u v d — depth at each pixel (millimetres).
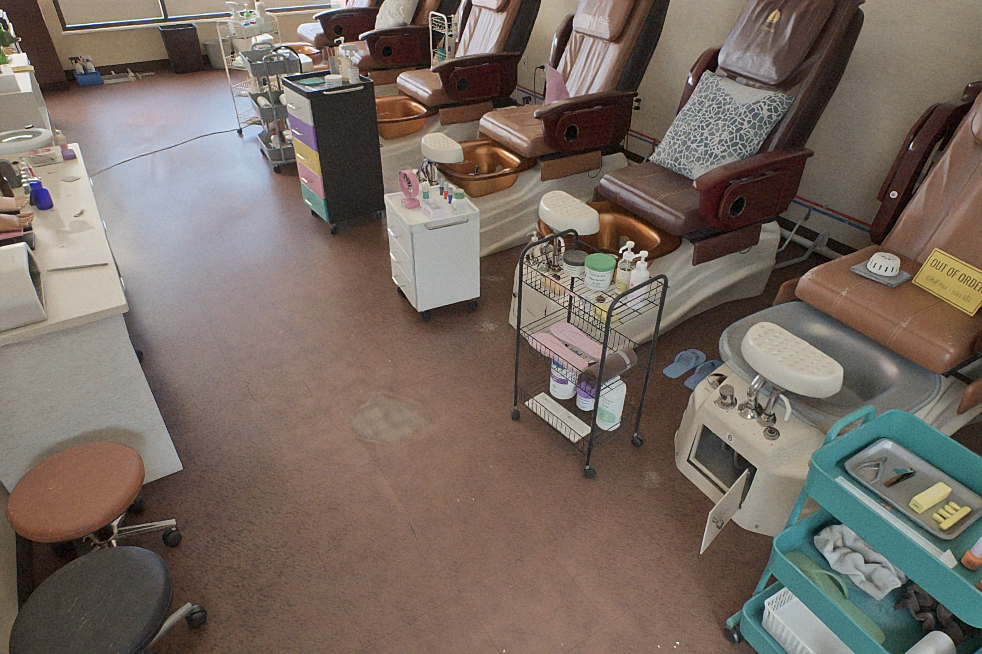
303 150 3480
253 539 1957
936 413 2005
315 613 1761
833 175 3330
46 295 1807
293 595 1805
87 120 5345
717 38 3658
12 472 1860
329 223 3594
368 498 2092
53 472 1707
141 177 4328
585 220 2437
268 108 4170
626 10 3237
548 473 2189
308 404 2465
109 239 3578
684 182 2801
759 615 1679
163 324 2899
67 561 1886
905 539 1127
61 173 2558
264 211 3899
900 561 1153
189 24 6678
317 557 1908
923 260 2223
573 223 2446
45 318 1700
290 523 2008
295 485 2134
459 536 1974
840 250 3425
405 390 2539
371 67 4876
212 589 1817
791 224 3628
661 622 1749
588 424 2266
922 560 1110
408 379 2595
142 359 2686
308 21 7370
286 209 3925
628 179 2814
